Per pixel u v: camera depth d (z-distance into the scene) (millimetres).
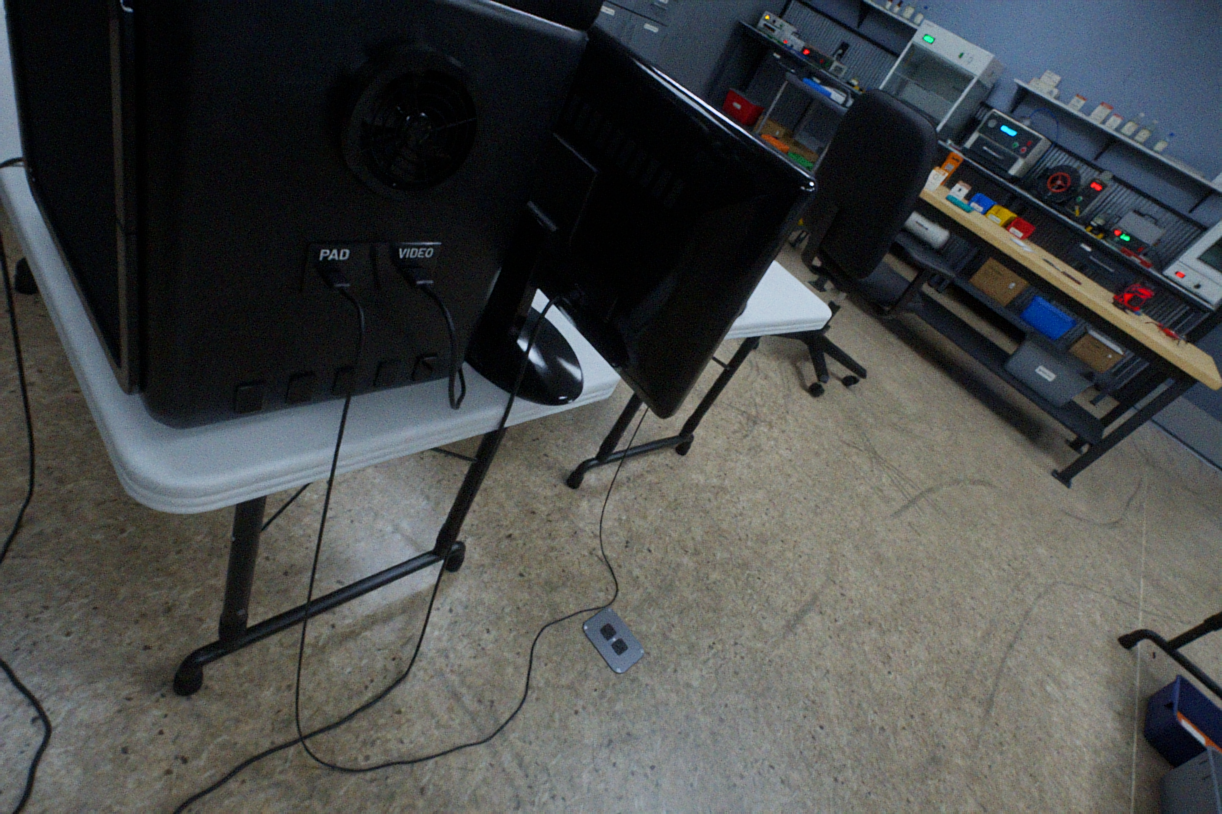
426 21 420
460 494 1092
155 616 993
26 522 1013
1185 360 2709
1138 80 4510
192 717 918
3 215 1467
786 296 1525
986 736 1587
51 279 623
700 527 1709
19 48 561
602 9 3954
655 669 1316
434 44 435
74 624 940
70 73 461
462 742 1050
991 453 3003
